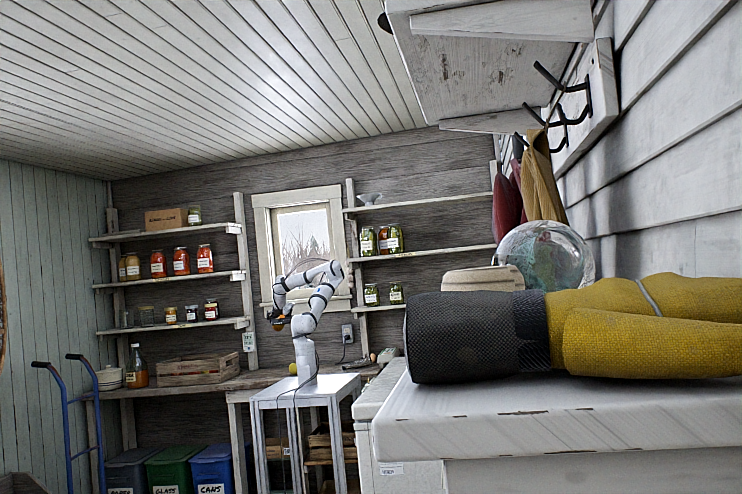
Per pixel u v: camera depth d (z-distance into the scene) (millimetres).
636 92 697
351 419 3719
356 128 3485
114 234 3692
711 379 288
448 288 511
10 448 2978
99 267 3827
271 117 3030
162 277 3935
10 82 2151
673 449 267
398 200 3700
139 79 2288
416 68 1042
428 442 273
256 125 3139
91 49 1972
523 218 1072
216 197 3889
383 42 2245
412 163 3691
